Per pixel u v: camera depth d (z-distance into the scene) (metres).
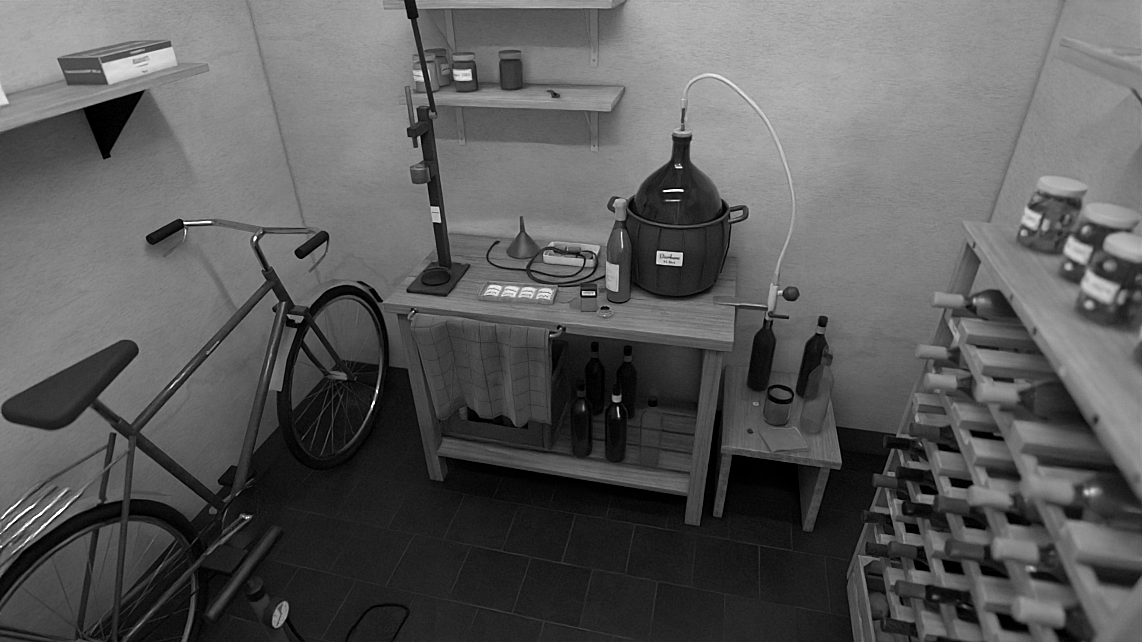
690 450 2.124
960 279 1.296
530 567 1.917
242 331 2.092
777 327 2.111
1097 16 1.311
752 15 1.638
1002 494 0.975
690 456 2.099
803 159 1.802
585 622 1.759
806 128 1.755
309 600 1.831
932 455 1.324
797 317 2.074
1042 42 1.511
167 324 1.787
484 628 1.749
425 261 2.028
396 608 1.806
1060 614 0.799
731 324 1.669
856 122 1.715
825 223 1.885
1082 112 1.341
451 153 2.056
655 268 1.713
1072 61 1.006
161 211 1.725
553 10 1.749
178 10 1.698
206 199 1.878
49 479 1.260
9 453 1.385
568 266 1.975
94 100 1.258
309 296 2.013
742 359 2.211
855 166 1.777
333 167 2.191
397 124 2.046
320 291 2.037
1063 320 0.936
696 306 1.752
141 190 1.654
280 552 1.977
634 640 1.710
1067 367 0.838
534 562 1.932
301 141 2.165
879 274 1.929
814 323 2.070
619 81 1.809
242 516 1.718
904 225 1.831
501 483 2.214
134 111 1.605
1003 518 1.015
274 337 1.837
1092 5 1.334
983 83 1.591
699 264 1.701
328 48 1.962
